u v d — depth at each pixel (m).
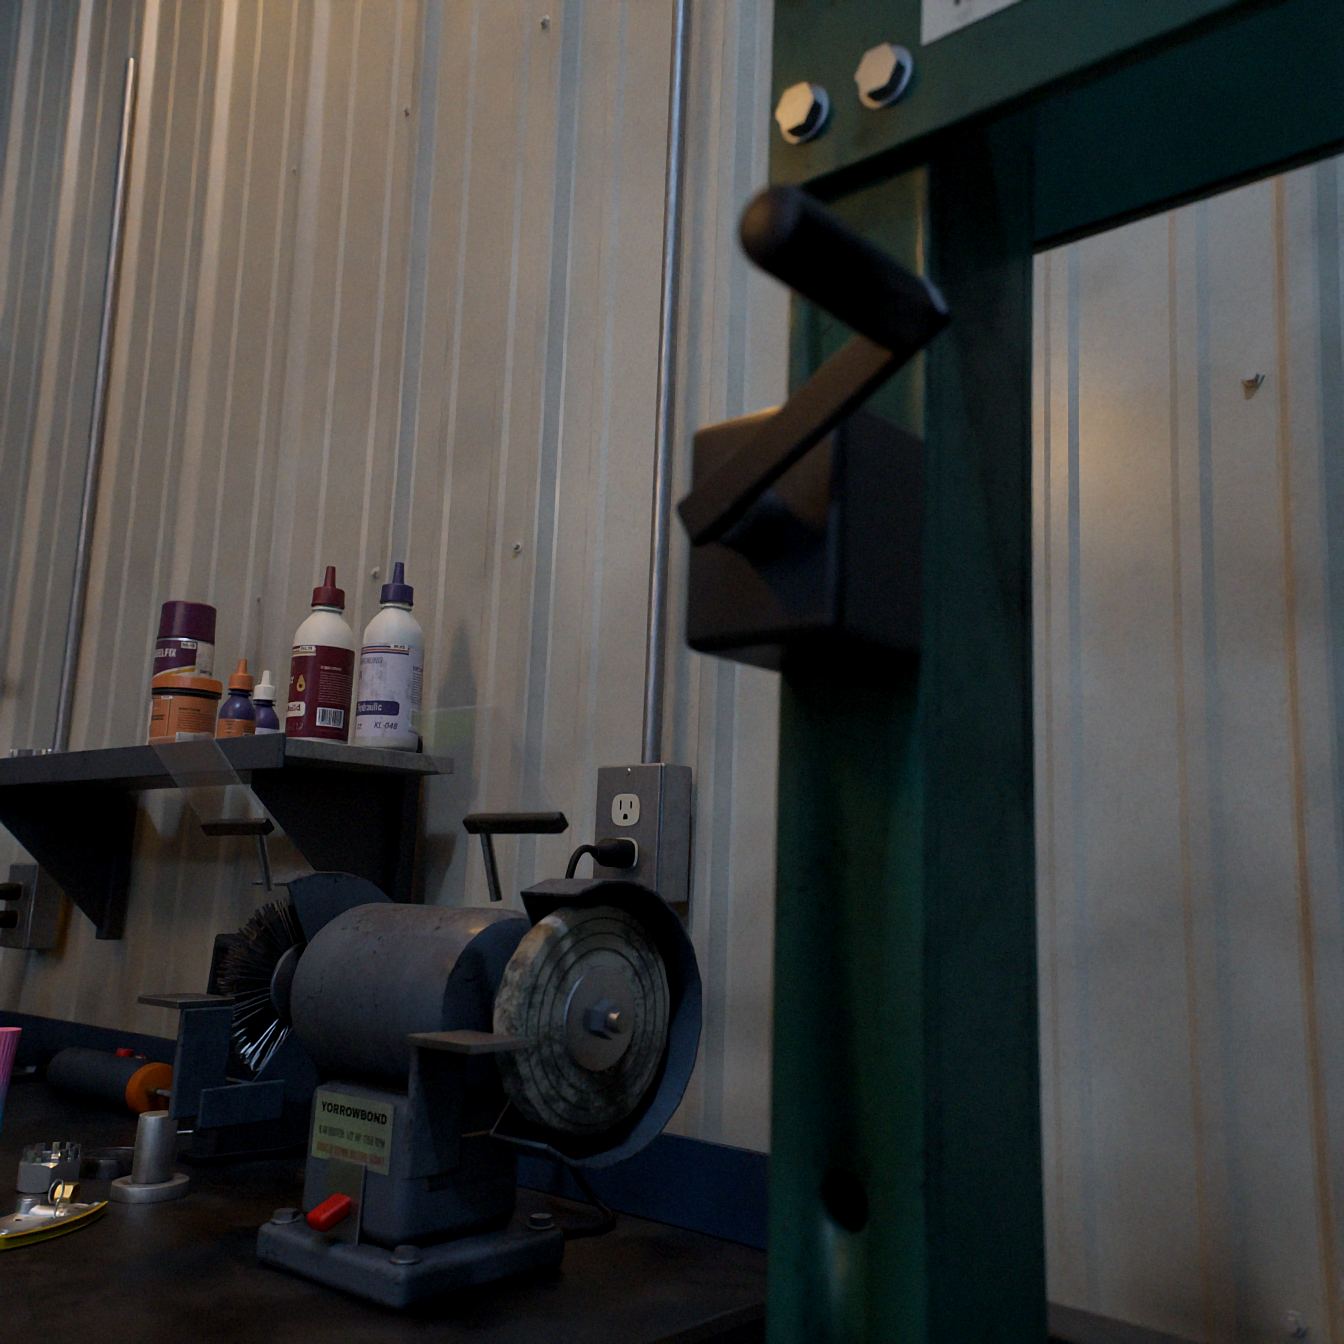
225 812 1.699
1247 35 0.602
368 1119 0.902
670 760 1.212
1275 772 0.864
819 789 0.563
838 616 0.491
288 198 1.835
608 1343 0.796
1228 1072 0.854
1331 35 0.577
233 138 1.966
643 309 1.330
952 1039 0.530
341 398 1.675
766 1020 1.096
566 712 1.314
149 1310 0.838
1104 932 0.921
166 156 2.100
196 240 1.997
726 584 0.526
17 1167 1.228
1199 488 0.922
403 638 1.330
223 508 1.829
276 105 1.894
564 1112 0.828
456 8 1.630
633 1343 0.798
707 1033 1.115
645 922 0.929
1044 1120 0.930
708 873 1.138
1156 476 0.947
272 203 1.863
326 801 1.340
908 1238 0.506
